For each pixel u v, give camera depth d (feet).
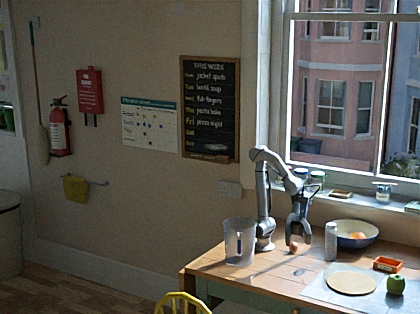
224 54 9.437
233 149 9.809
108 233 12.046
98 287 12.343
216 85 9.647
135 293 11.995
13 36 11.914
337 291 7.130
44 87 11.886
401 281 7.014
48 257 13.215
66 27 11.117
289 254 8.261
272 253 8.290
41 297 11.891
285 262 7.995
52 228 12.973
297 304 7.010
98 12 10.599
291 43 9.338
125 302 11.718
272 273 7.655
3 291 12.129
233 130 9.707
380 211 8.634
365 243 8.221
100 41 10.760
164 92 10.292
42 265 13.382
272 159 7.914
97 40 10.792
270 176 10.074
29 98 12.218
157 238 11.341
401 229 8.638
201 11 9.449
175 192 10.780
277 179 10.062
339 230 8.863
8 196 12.436
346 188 9.419
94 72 10.844
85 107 11.212
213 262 7.975
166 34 9.935
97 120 11.344
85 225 12.359
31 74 11.988
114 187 11.591
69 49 11.230
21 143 12.690
